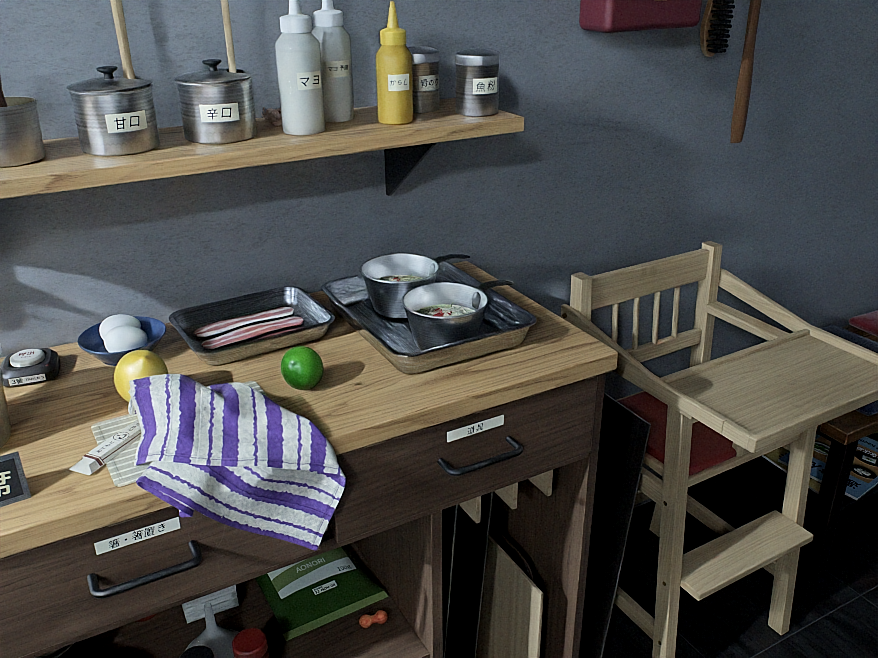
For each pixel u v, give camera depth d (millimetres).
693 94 1634
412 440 1042
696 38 1583
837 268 2116
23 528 820
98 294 1196
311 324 1250
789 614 1750
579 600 1371
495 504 1557
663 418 1595
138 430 963
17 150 945
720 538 1607
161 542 913
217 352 1103
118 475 893
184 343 1195
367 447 1010
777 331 1605
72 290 1175
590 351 1167
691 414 1313
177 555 930
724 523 1851
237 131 1056
